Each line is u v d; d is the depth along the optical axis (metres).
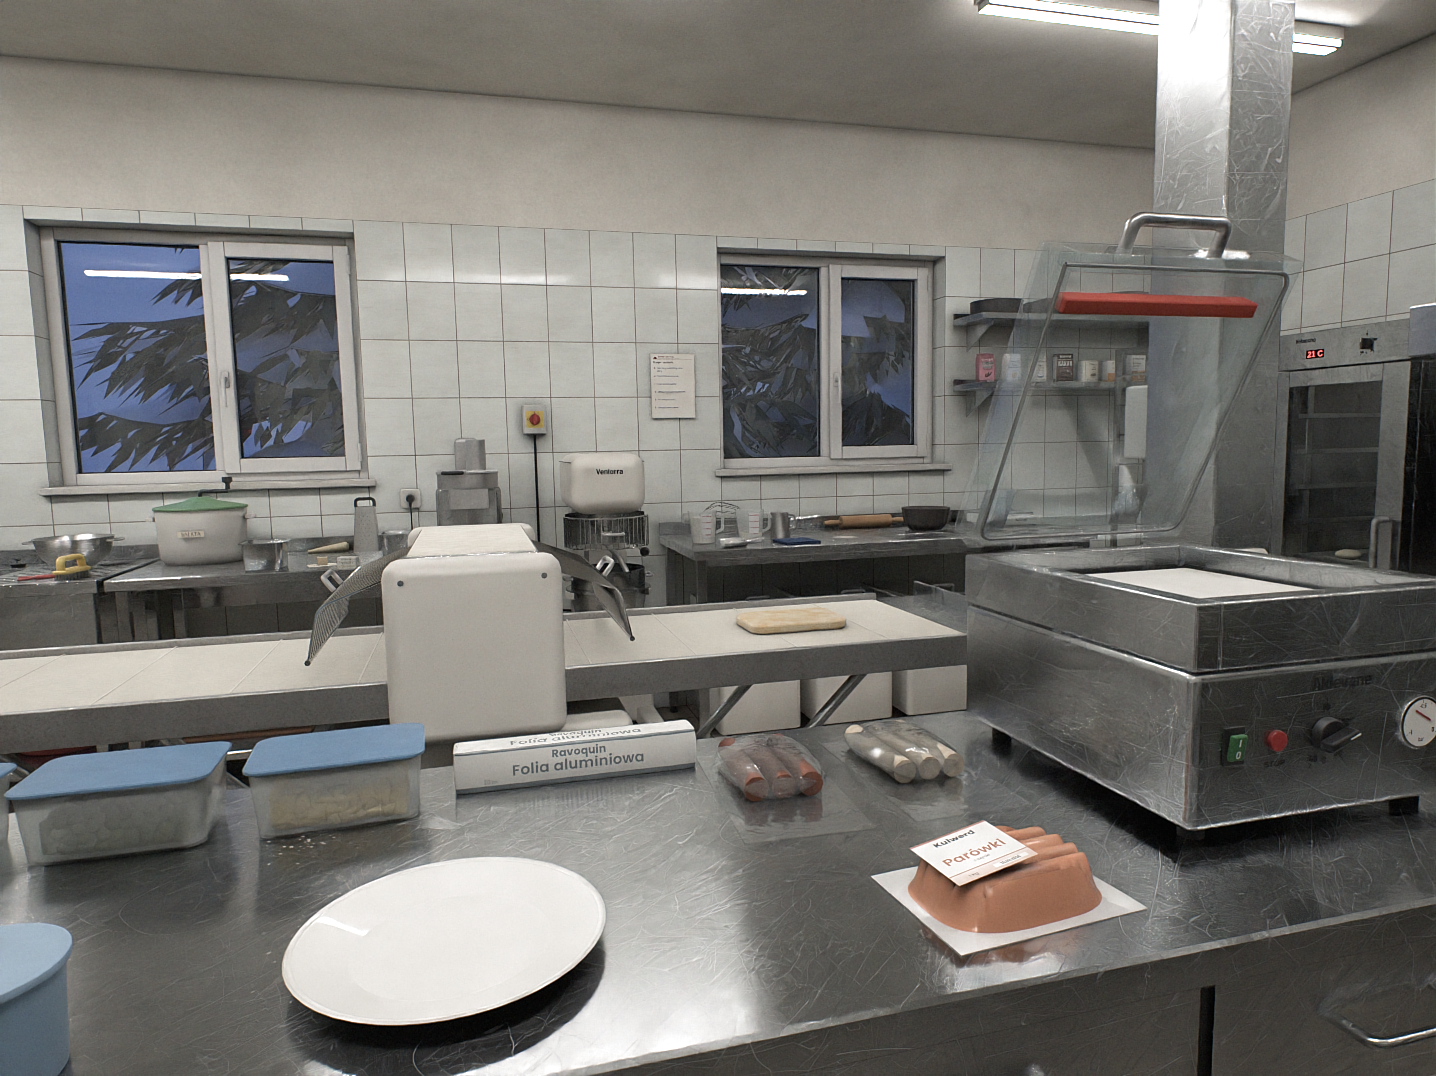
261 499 3.853
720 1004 0.693
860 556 3.853
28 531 3.636
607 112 4.079
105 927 0.823
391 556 1.898
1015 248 4.692
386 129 3.844
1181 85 1.466
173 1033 0.671
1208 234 1.427
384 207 3.871
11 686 1.574
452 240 3.957
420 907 0.830
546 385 4.124
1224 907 0.822
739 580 4.463
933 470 4.689
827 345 4.599
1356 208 3.839
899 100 4.085
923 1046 0.695
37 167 3.526
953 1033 0.701
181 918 0.837
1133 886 0.863
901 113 4.248
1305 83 3.975
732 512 4.420
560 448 4.168
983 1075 0.739
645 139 4.136
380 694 1.506
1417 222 3.597
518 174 4.003
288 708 1.470
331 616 1.698
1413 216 3.611
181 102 3.634
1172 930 0.785
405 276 3.920
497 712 1.467
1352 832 0.970
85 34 3.297
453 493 3.519
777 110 4.180
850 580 4.624
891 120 4.339
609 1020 0.677
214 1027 0.677
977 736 1.306
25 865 0.951
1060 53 3.617
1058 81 3.901
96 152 3.573
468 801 1.101
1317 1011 0.832
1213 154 1.410
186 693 1.507
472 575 1.436
